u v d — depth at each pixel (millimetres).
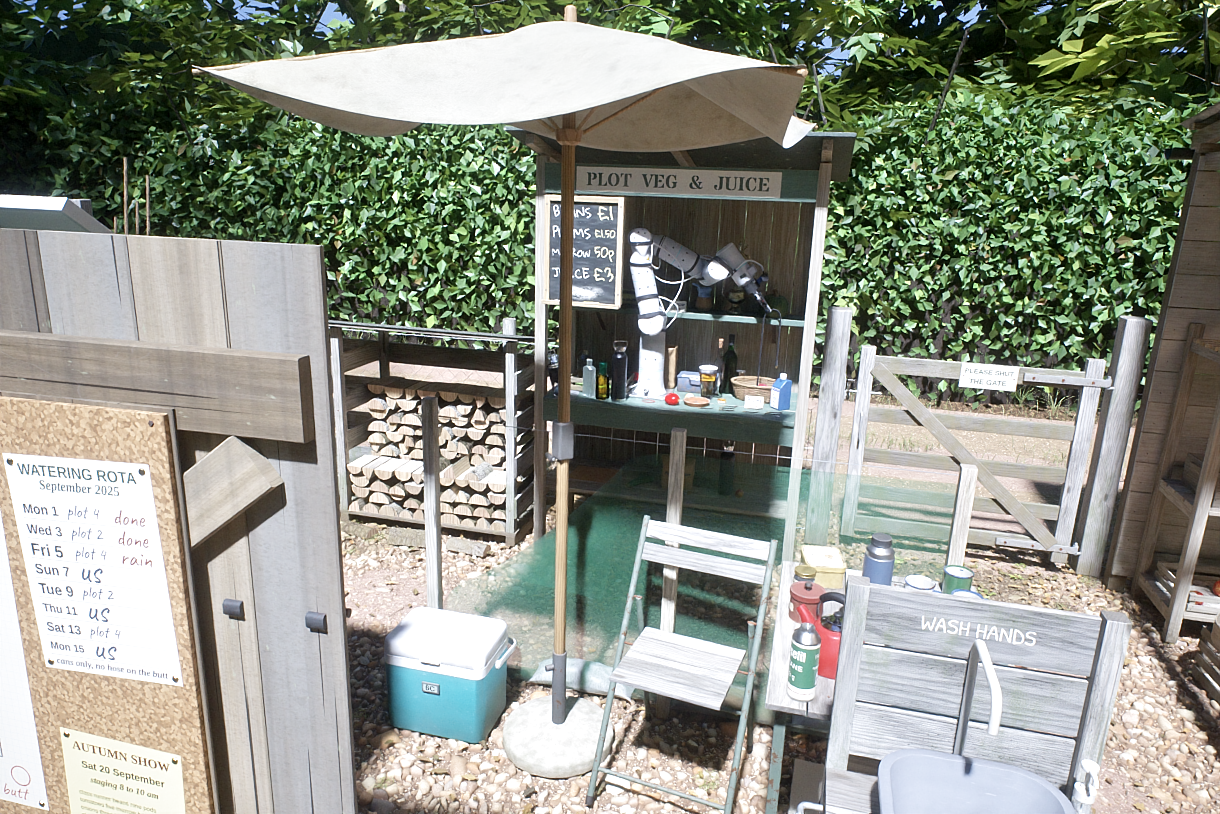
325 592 898
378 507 4412
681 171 3493
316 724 949
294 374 812
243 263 817
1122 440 3924
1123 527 3883
